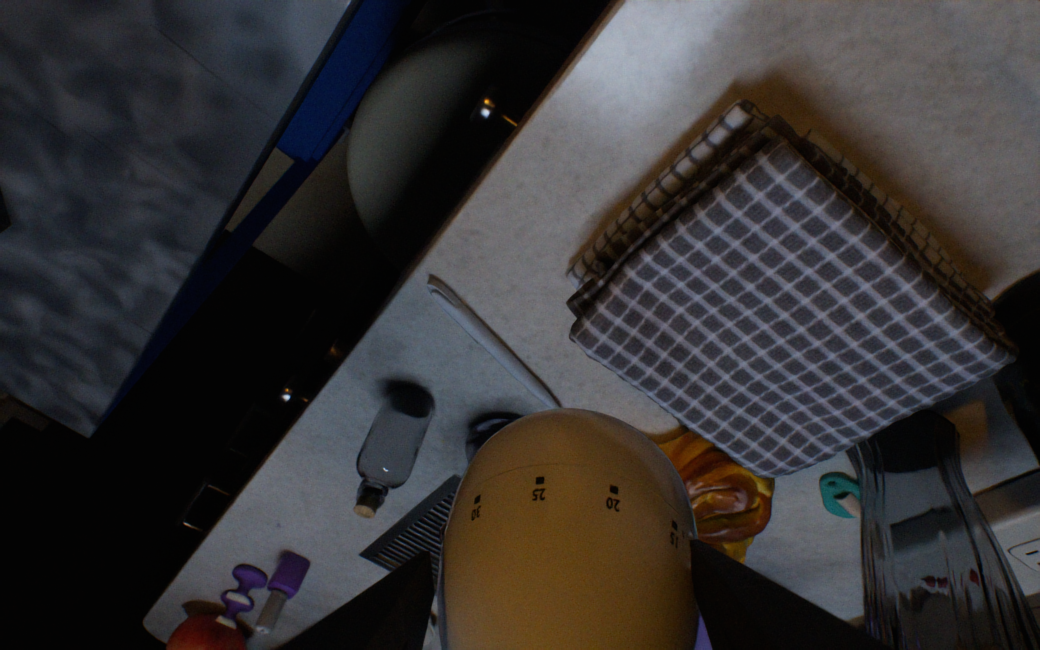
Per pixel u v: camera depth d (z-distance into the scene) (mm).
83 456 1103
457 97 692
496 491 146
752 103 341
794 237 317
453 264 447
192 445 1205
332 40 390
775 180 303
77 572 1015
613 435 156
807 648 100
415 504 641
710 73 339
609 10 333
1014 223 356
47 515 1033
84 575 1017
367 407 562
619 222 381
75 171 486
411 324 491
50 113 458
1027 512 448
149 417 1192
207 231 497
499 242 428
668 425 504
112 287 557
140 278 543
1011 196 348
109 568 1039
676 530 144
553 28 1087
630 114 359
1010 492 463
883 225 328
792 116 344
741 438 392
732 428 389
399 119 722
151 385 1224
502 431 166
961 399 435
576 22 1075
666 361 370
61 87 443
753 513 495
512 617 127
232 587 835
